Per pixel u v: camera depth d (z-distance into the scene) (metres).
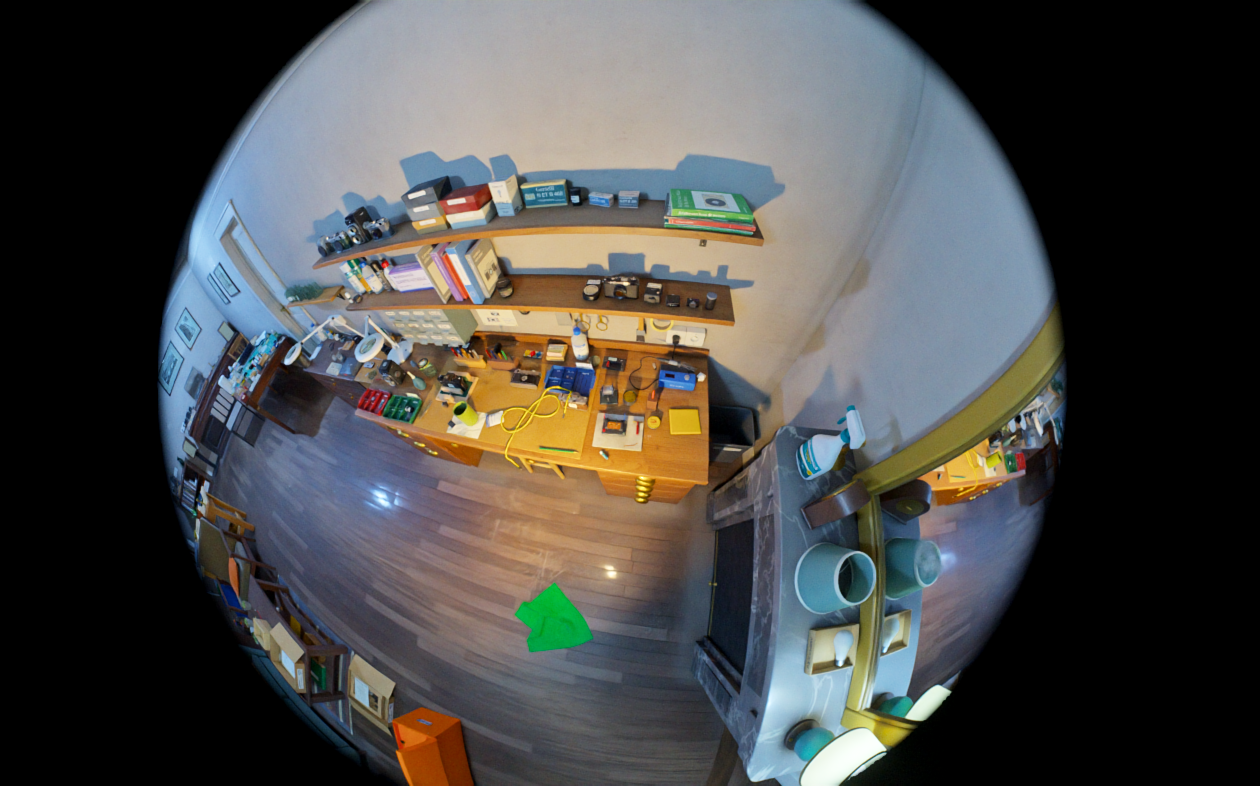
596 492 1.748
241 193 0.565
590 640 1.266
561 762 0.796
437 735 0.686
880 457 0.612
